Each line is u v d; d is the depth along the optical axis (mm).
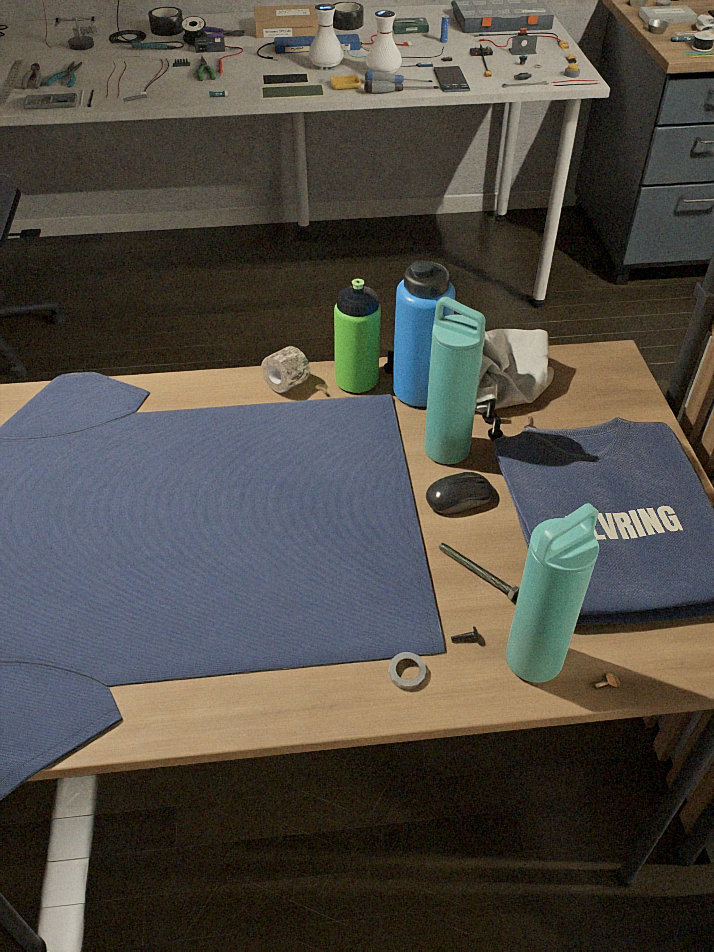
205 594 1149
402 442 1356
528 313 2878
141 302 2921
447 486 1243
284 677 1068
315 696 1050
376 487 1283
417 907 1596
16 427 1373
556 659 1024
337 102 2284
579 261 3096
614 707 1039
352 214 3288
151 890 1617
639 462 1280
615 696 1050
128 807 1725
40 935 1563
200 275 3033
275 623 1117
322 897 1608
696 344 1445
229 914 1588
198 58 2482
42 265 3077
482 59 2477
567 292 2962
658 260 2902
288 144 3073
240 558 1191
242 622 1118
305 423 1380
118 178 3092
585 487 1240
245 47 2540
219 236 3212
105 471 1306
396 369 1381
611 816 1713
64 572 1174
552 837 1685
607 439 1322
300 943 1554
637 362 1494
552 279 3017
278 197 3213
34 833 1690
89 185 3099
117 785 1757
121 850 1667
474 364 1188
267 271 3051
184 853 1663
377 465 1315
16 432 1365
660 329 2817
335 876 1634
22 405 1417
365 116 3032
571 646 1099
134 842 1678
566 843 1677
